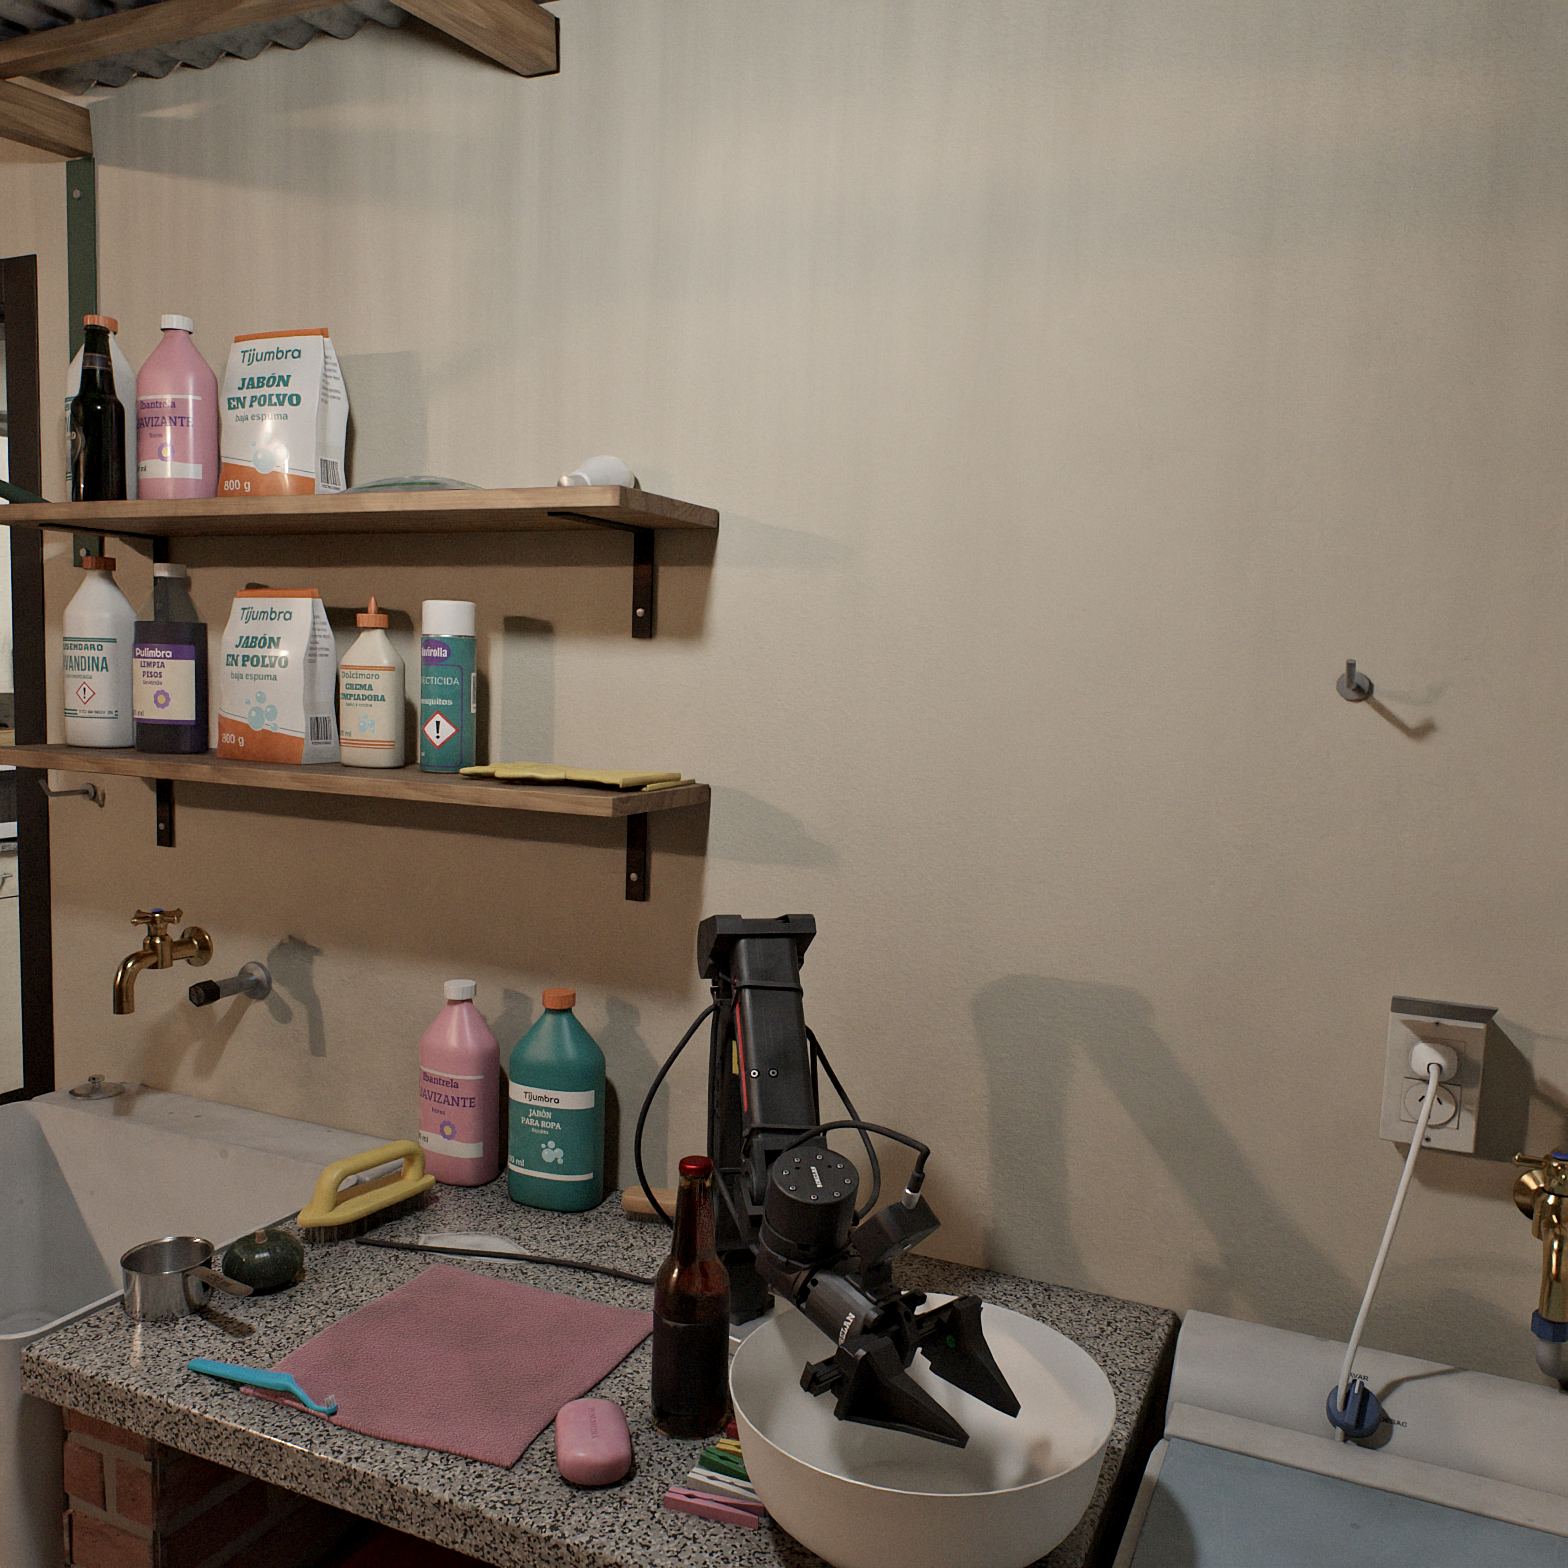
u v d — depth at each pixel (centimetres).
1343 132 116.9
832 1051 144.3
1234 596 123.7
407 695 164.1
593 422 150.2
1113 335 126.3
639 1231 145.1
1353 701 120.3
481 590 158.3
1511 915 116.5
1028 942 134.4
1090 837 131.0
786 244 139.0
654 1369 107.3
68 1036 194.6
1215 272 122.1
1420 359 115.9
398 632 163.8
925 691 136.7
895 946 140.3
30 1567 123.3
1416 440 116.5
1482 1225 119.4
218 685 176.8
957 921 137.3
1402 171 115.3
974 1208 139.1
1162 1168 130.7
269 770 147.4
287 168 165.1
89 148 175.8
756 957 112.0
